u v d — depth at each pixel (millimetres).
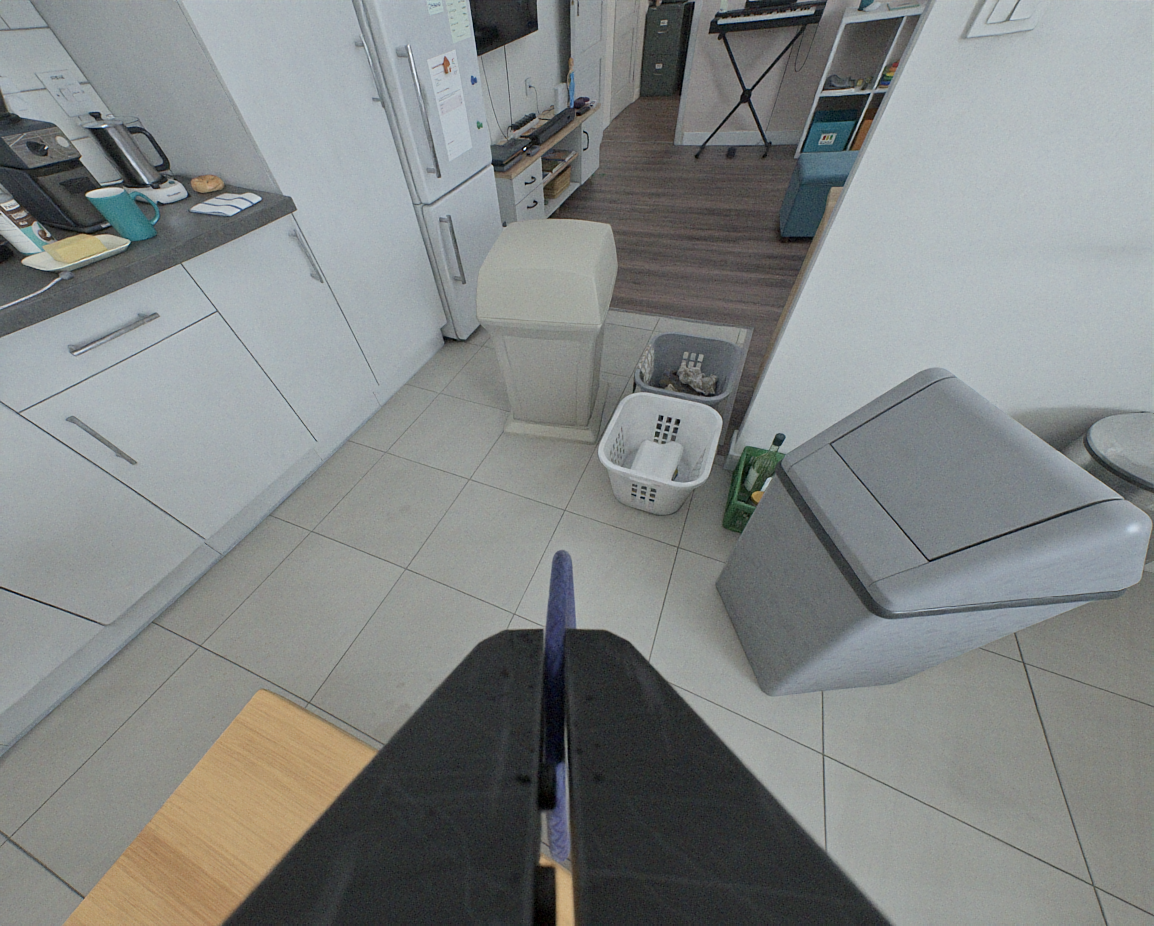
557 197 3592
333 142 1544
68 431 1134
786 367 1349
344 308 1731
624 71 5267
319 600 1486
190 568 1543
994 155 906
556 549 1549
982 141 899
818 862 54
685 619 1358
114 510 1256
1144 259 942
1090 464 1057
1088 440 1069
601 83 4377
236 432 1480
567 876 349
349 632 1406
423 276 2093
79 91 1425
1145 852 1024
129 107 1449
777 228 3124
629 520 1611
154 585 1462
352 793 62
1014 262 1002
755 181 3714
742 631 1266
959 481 699
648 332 2427
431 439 1972
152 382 1249
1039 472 642
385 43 1564
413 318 2101
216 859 375
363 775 65
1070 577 677
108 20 1271
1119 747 1133
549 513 1656
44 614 1202
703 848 55
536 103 3676
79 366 1120
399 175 1826
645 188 3843
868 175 983
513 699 79
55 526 1165
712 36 3938
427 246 2068
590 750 68
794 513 922
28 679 1219
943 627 828
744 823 58
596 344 1579
